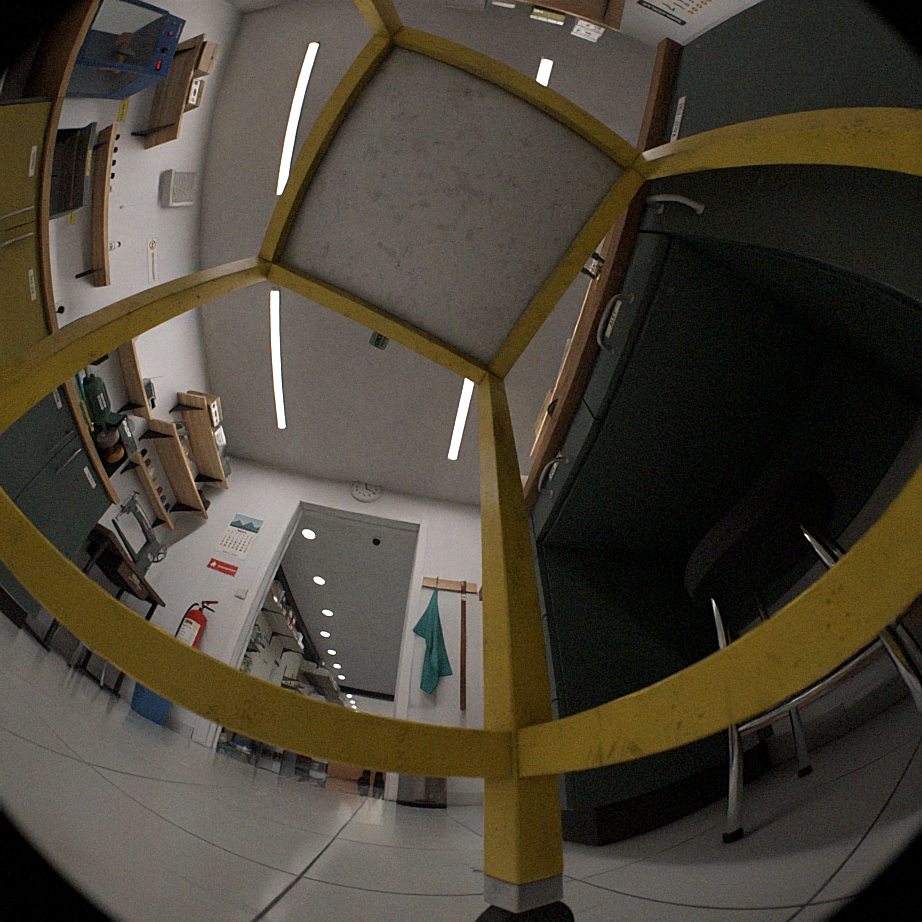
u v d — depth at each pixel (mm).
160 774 234
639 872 134
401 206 505
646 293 507
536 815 125
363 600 4243
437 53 309
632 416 634
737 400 602
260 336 2187
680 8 459
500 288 595
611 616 701
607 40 962
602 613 706
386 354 2305
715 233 317
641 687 549
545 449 837
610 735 120
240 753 1456
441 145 440
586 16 705
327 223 515
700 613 726
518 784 141
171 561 1802
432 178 477
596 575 801
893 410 314
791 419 622
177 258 1546
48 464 602
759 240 243
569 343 1916
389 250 553
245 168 1457
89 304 929
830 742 225
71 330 163
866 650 135
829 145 85
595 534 836
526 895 72
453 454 2746
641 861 163
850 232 123
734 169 254
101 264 867
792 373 552
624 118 1319
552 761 136
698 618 712
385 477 2945
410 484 2987
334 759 116
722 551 377
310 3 708
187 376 2047
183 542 1967
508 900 70
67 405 689
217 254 1789
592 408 670
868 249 109
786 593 562
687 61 260
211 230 1676
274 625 4068
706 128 283
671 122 367
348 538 3455
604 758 113
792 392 579
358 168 458
